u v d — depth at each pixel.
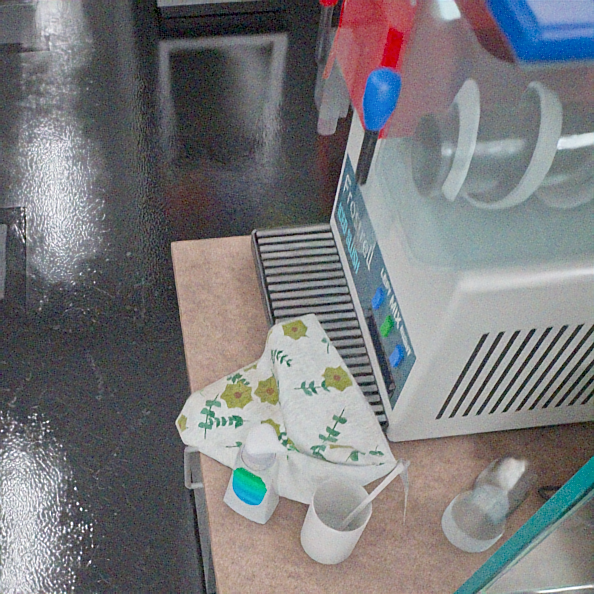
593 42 0.498
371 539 0.926
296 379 0.982
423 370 0.826
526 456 0.989
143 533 1.737
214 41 2.760
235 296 1.131
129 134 2.481
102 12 2.854
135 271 2.163
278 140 2.470
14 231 2.244
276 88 2.615
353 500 0.879
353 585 0.895
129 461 1.836
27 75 2.646
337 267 1.089
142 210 2.294
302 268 1.087
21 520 1.752
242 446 0.844
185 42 2.755
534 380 0.870
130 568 1.692
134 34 2.780
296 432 0.938
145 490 1.795
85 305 2.095
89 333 2.043
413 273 0.818
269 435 0.802
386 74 0.599
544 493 0.947
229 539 0.925
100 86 2.615
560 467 0.981
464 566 0.908
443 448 0.994
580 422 1.017
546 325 0.772
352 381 0.981
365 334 1.018
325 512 0.935
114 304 2.098
